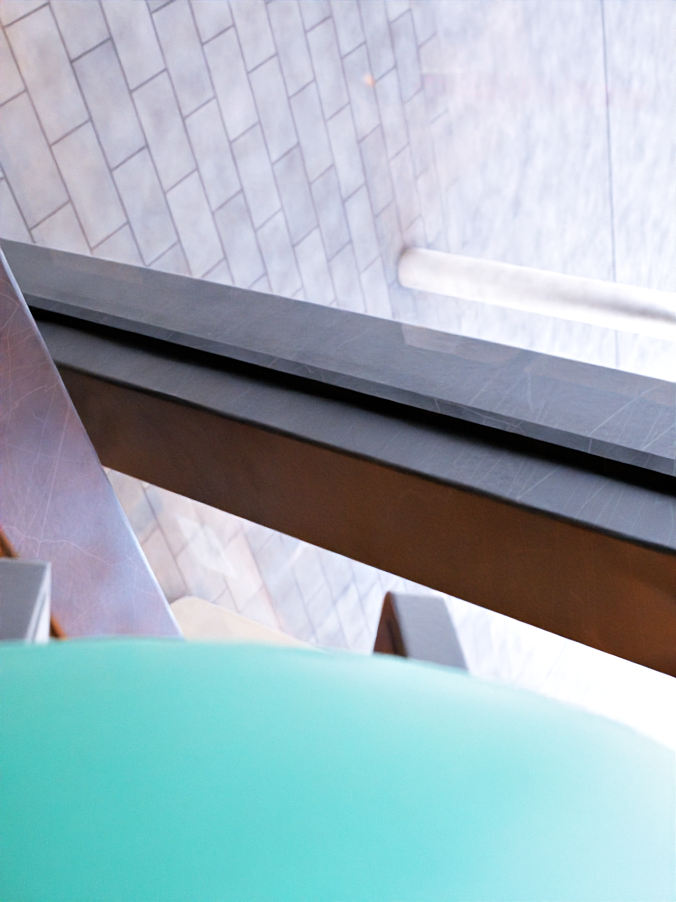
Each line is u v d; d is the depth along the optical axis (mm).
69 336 361
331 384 300
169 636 346
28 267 408
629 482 253
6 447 269
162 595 338
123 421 348
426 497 276
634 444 263
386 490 285
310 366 309
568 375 289
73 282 390
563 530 252
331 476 296
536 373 292
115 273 388
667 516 243
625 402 275
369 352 316
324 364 317
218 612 2153
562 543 255
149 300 368
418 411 285
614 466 255
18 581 67
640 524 243
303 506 316
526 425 269
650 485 251
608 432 268
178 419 326
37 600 66
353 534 310
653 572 243
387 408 292
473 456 272
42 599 68
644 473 250
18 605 65
